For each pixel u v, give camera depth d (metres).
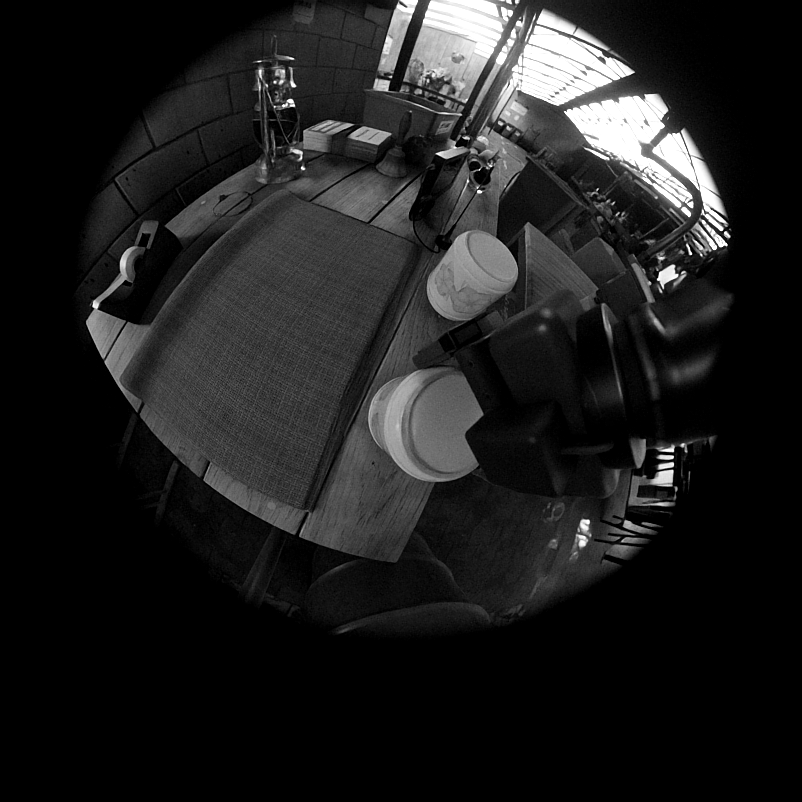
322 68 0.611
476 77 2.630
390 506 0.160
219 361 0.166
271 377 0.181
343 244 0.279
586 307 0.332
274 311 0.210
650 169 2.053
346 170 0.380
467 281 0.199
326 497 0.148
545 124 6.437
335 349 0.214
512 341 0.066
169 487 0.364
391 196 0.373
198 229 0.220
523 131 7.378
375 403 0.167
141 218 0.346
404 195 0.387
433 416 0.116
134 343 0.126
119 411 0.361
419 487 0.177
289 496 0.132
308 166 0.356
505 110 6.820
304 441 0.163
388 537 0.140
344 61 0.666
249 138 0.628
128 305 0.116
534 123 6.699
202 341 0.166
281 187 0.306
